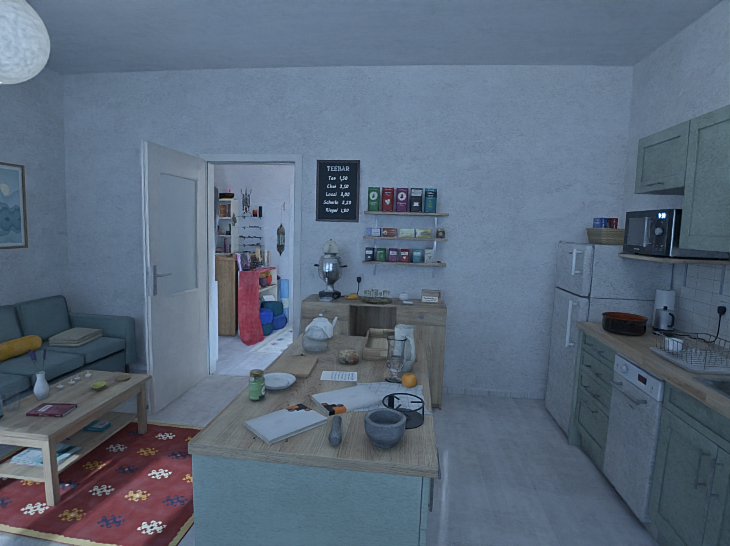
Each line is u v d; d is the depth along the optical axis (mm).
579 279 2887
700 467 1632
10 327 3248
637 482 2043
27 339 3216
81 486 2279
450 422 3247
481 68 3522
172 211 3371
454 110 3583
